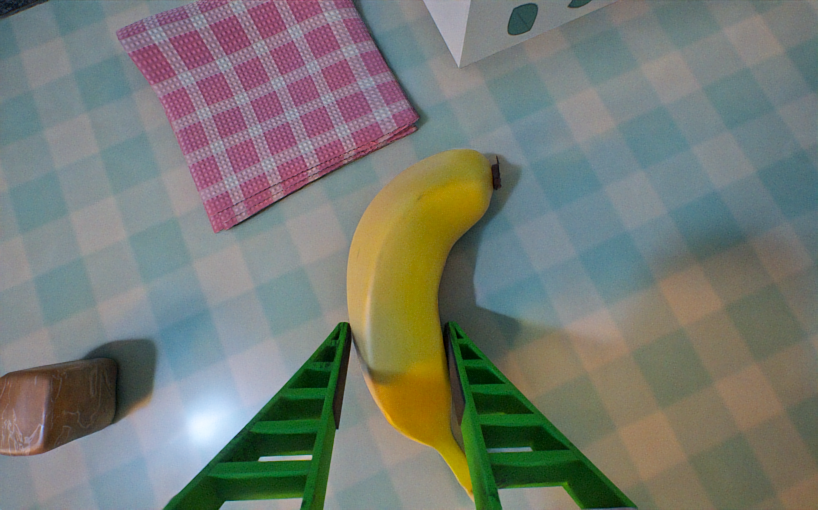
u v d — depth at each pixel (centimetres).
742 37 17.1
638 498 14.1
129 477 14.7
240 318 15.6
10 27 18.1
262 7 16.2
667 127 16.5
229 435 14.8
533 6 15.2
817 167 16.0
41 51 17.8
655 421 14.5
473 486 9.1
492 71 17.1
